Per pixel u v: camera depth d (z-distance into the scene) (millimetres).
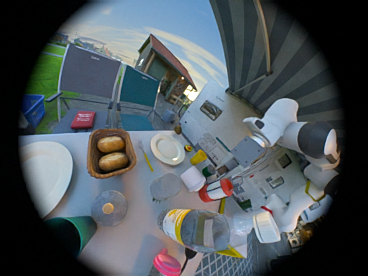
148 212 146
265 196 909
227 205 373
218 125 1726
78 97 620
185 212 108
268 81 398
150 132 445
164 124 2095
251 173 1187
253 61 357
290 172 612
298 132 65
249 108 1190
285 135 106
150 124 927
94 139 155
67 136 99
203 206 255
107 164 142
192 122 2181
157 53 1818
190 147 516
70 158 80
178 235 65
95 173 101
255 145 157
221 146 1711
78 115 281
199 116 2039
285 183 647
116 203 87
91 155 120
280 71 214
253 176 1147
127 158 208
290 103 79
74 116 267
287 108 86
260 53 237
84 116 322
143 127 812
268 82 408
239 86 968
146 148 338
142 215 130
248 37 190
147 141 375
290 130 90
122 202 97
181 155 441
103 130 187
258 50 228
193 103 2121
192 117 2174
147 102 815
